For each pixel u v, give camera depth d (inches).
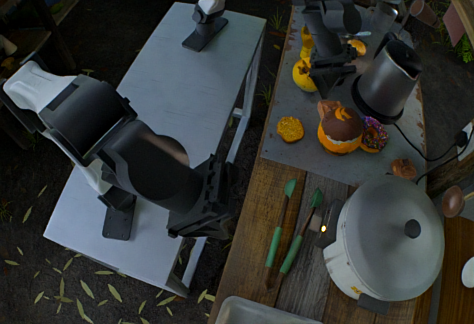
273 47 73.82
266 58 72.74
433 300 36.15
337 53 21.27
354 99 32.03
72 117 11.48
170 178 11.06
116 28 78.61
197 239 55.57
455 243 35.80
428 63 72.70
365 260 20.81
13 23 62.64
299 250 28.30
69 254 61.56
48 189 65.67
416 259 20.09
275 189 29.95
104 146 11.38
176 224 15.39
